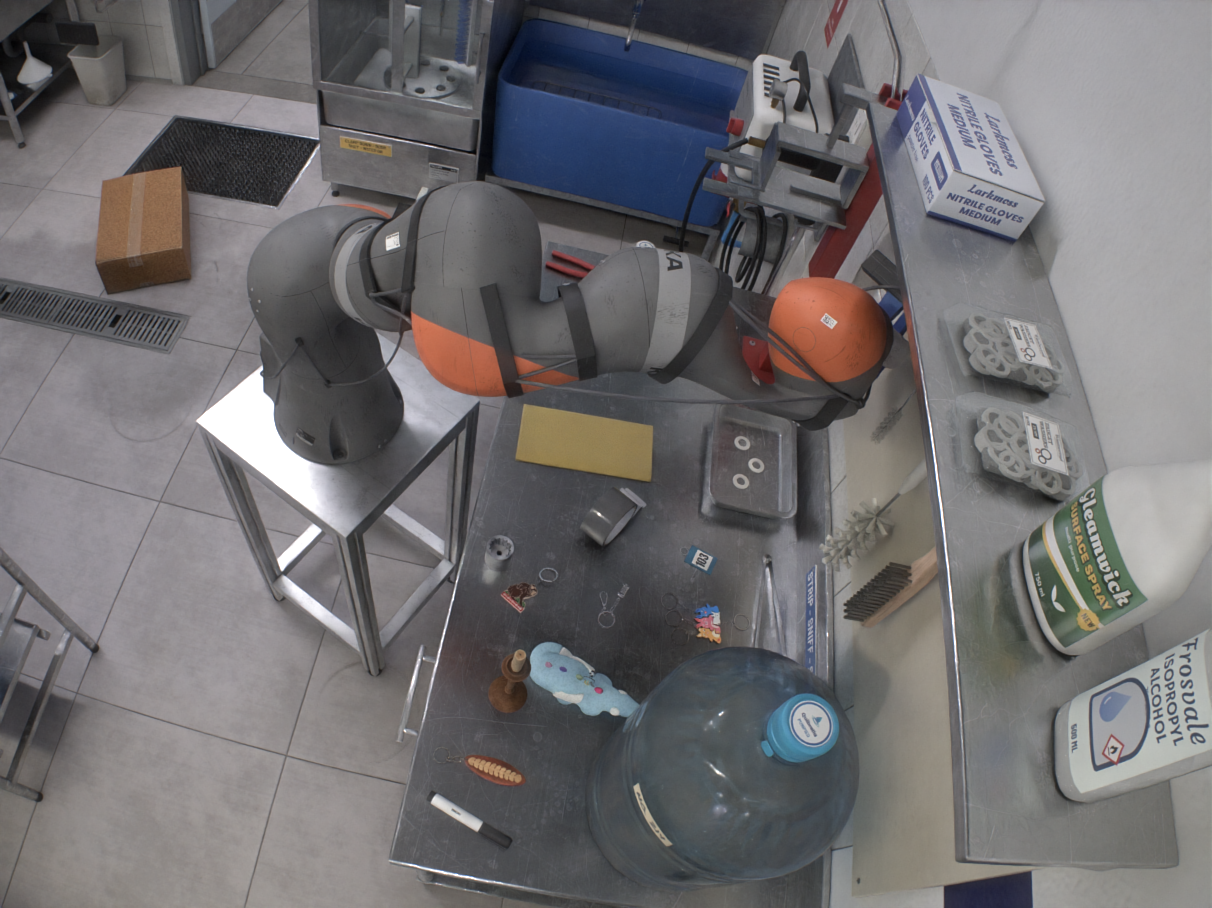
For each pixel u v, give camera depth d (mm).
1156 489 441
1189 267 572
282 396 1290
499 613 1219
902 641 938
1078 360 718
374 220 971
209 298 2516
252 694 1859
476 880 998
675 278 771
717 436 1443
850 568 1174
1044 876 585
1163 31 623
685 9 2665
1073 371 708
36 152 2780
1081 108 761
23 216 2575
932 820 765
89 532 1990
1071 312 742
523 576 1262
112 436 2165
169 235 2436
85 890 1505
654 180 2694
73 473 2073
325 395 1227
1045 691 505
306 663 1932
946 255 766
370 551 2138
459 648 1175
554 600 1249
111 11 2848
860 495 1170
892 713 915
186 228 2588
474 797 1058
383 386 1319
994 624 529
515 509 1327
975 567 553
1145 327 622
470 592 1229
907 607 946
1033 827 448
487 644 1188
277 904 1601
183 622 1918
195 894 1568
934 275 741
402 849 999
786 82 1633
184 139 2962
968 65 1067
